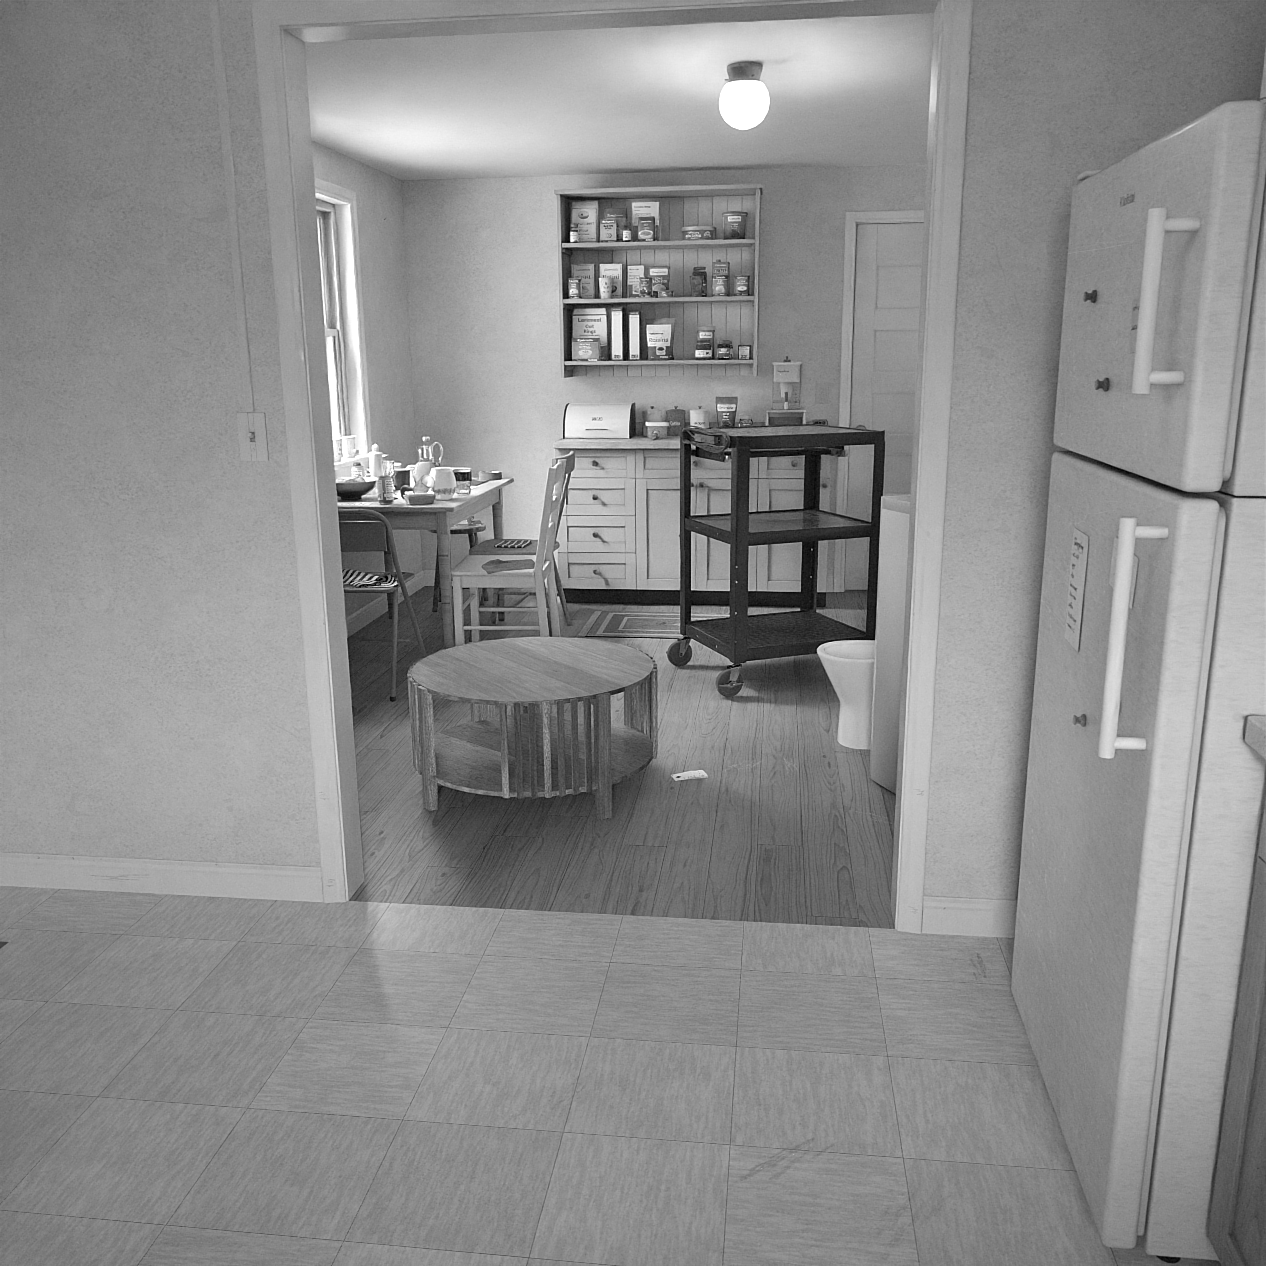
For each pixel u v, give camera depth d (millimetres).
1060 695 2114
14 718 3028
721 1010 2512
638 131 5161
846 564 6748
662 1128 2134
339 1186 1995
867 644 4255
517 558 5410
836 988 2593
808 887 3079
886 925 2872
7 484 2872
